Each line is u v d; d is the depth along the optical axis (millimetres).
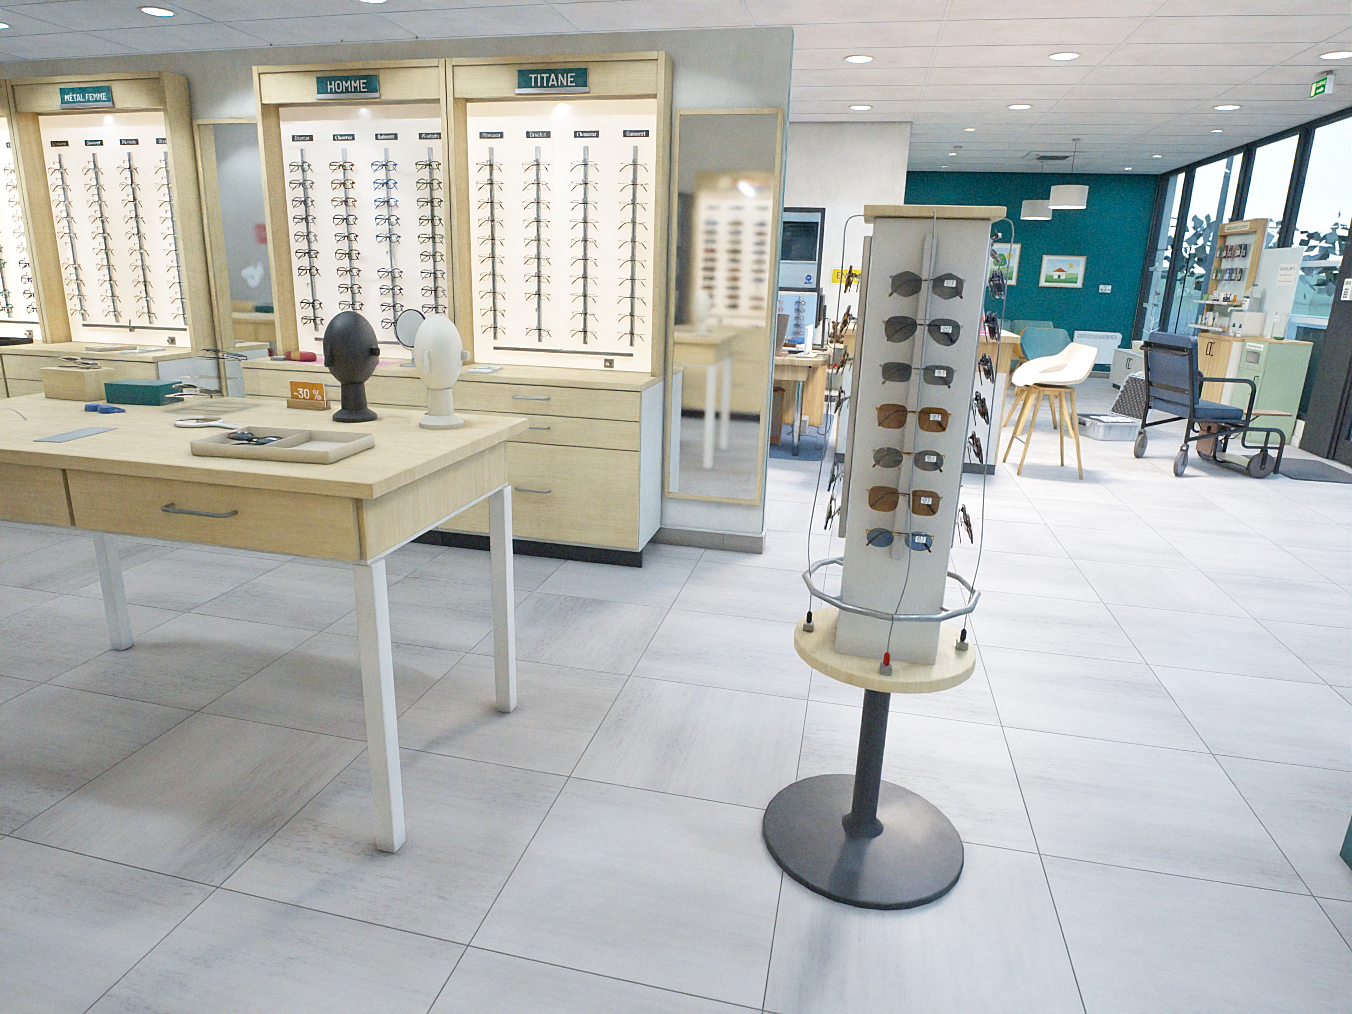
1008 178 11710
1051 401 7519
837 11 4914
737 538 3969
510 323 3925
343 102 3830
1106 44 5339
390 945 1609
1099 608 3416
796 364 5833
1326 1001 1527
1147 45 5326
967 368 1541
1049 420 8144
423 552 3842
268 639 2905
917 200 12061
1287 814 2088
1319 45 5125
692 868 1850
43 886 1718
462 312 3853
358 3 5006
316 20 5374
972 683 2745
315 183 3966
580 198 3694
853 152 8458
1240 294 8423
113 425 2042
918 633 1698
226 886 1744
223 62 3947
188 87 4023
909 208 1474
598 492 3617
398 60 3590
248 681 2609
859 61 6029
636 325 3788
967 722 2500
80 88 3986
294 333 4179
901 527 1632
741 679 2729
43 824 1909
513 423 2220
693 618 3201
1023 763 2292
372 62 3618
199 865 1802
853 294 8823
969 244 1485
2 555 3624
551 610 3235
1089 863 1896
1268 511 5014
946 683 1658
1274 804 2128
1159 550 4198
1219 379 5714
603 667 2783
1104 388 10887
